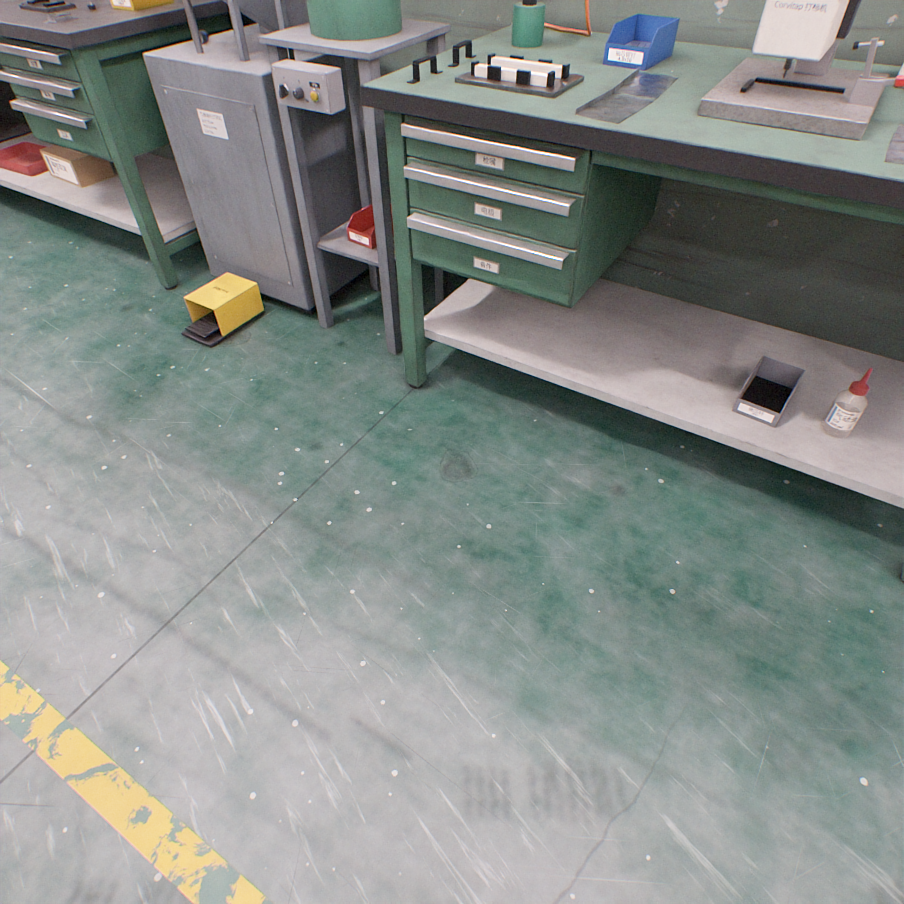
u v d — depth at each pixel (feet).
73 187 8.557
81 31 5.820
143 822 3.568
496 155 4.159
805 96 3.730
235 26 5.613
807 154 3.323
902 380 5.308
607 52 4.616
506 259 4.760
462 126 4.286
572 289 4.666
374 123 5.105
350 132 6.681
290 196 6.292
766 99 3.699
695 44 5.097
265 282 7.294
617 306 6.204
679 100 4.029
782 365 5.120
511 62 4.418
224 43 6.347
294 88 5.032
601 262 5.009
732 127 3.645
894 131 3.559
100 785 3.711
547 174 4.162
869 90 3.532
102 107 6.318
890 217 3.291
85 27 5.903
